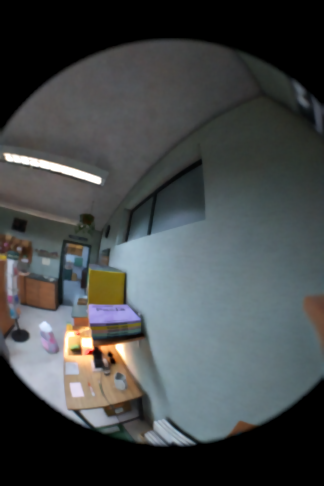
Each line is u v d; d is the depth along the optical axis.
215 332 0.254
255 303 0.203
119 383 0.355
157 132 0.567
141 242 0.726
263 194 0.231
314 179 0.110
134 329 0.480
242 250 0.263
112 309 0.561
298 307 0.121
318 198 0.109
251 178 0.260
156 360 0.393
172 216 0.730
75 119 0.315
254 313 0.197
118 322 0.437
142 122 0.480
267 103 0.148
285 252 0.176
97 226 2.934
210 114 0.392
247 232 0.259
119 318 0.475
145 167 0.926
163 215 0.816
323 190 0.094
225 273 0.286
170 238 0.503
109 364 0.561
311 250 0.126
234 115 0.302
